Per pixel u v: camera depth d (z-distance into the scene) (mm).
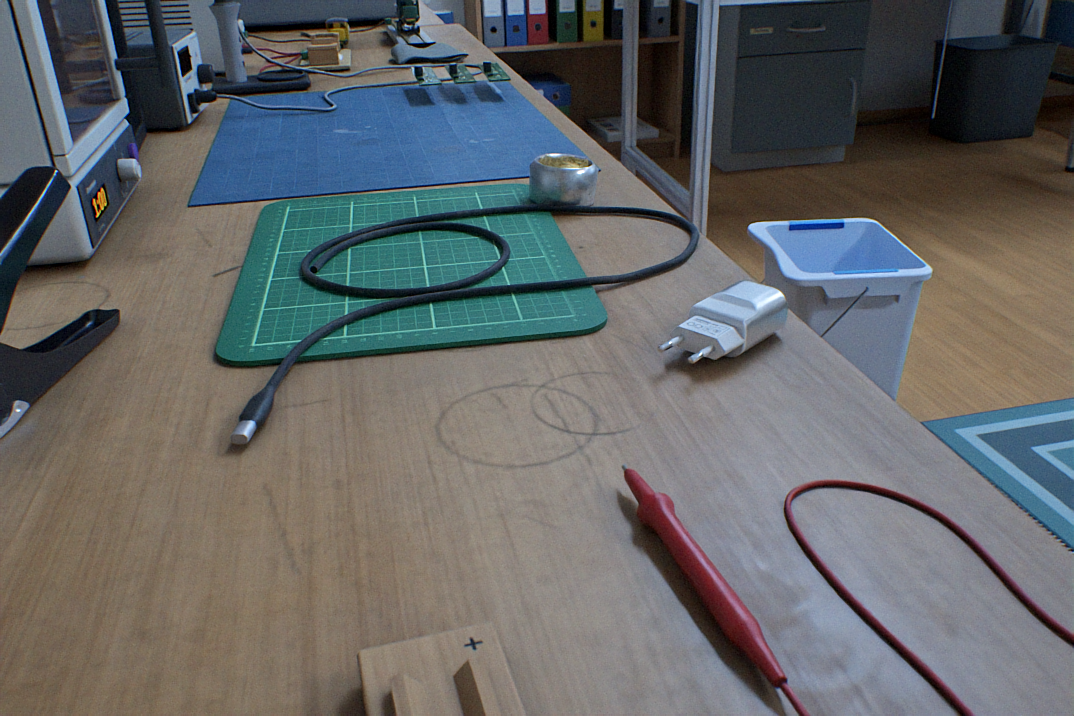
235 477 404
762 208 3165
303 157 890
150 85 988
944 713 279
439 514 376
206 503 387
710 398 454
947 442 1813
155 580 344
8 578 348
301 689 295
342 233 681
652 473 398
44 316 568
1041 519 1588
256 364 499
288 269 618
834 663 298
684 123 3941
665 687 291
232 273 625
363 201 751
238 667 304
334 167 854
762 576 336
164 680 300
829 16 3342
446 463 409
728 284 583
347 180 814
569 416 443
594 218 707
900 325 1784
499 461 409
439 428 436
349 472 405
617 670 298
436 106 1086
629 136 3078
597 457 410
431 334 521
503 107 1070
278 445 427
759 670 291
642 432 428
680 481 392
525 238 660
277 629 319
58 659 309
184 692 295
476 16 3373
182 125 1011
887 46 4104
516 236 664
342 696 292
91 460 420
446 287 572
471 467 406
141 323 555
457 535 363
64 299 592
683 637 310
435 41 1577
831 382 465
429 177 815
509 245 648
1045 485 1676
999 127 3849
